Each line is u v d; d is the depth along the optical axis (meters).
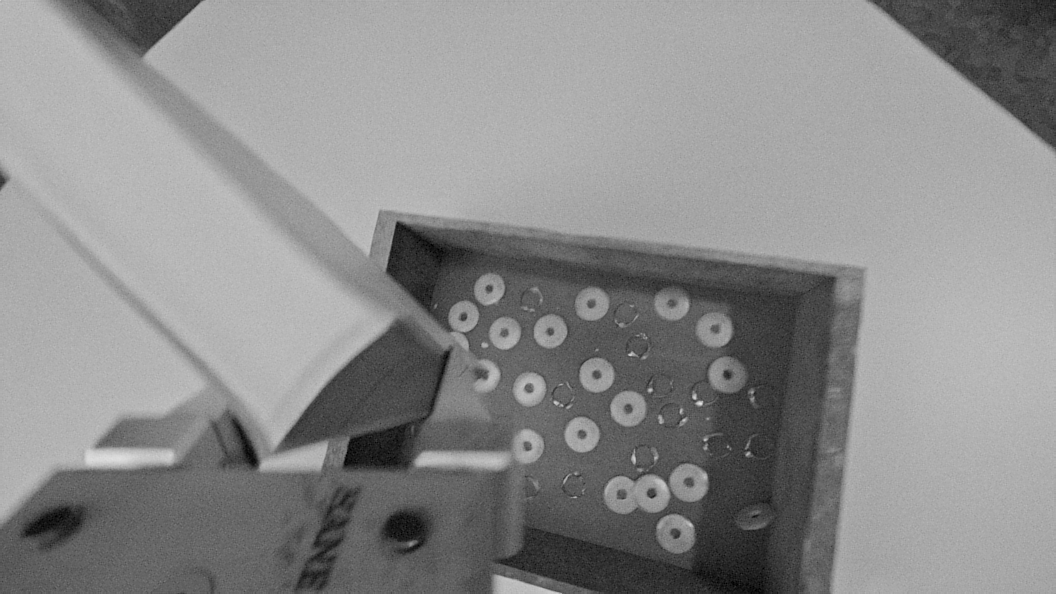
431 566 0.066
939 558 0.381
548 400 0.456
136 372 0.568
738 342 0.429
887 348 0.409
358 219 0.534
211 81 0.607
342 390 0.088
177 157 0.084
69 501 0.075
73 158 0.085
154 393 0.558
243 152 0.164
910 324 0.408
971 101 0.422
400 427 0.472
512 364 0.469
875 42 0.446
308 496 0.075
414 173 0.528
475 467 0.088
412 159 0.531
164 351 0.564
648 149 0.477
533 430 0.452
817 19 0.460
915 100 0.432
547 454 0.450
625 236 0.469
